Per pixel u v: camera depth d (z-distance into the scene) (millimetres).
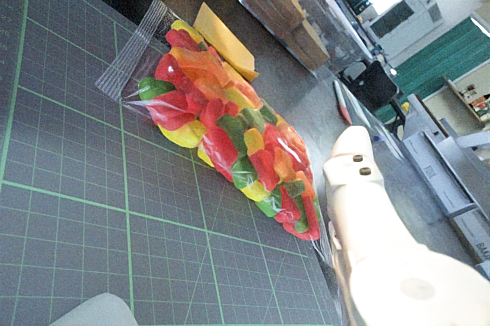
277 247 248
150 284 151
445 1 5705
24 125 147
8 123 142
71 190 147
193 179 215
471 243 1149
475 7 5396
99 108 186
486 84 4978
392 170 875
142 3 301
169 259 166
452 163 1385
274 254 240
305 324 223
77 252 134
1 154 133
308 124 507
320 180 411
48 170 144
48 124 156
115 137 183
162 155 205
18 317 110
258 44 533
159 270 158
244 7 594
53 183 142
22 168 136
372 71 3489
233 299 185
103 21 235
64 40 195
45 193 137
